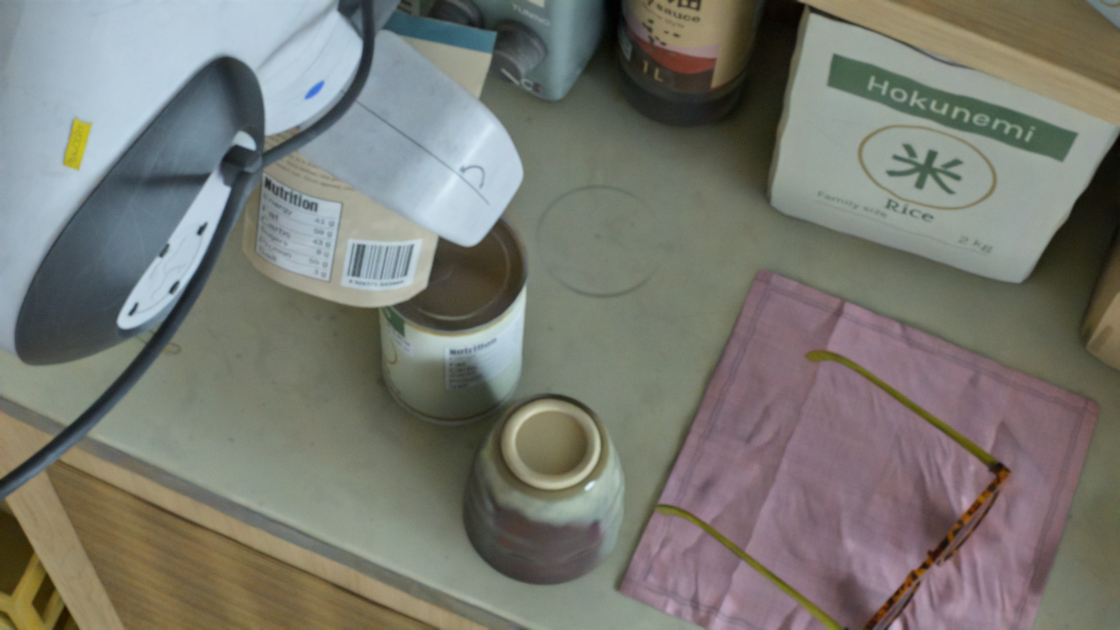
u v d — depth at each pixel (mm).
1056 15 697
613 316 1044
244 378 1012
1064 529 998
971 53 699
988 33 690
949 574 981
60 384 1004
